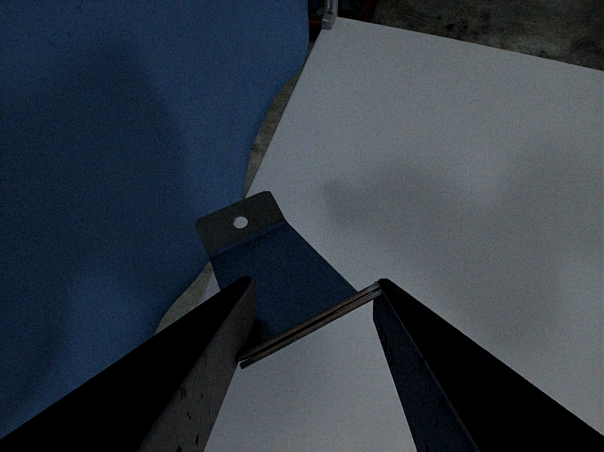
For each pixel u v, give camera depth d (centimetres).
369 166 49.6
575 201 45.7
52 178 20.4
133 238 29.8
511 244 44.1
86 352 29.6
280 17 45.6
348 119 52.8
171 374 5.1
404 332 6.7
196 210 37.5
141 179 27.5
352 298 8.4
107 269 29.2
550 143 49.2
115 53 20.9
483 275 42.9
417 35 58.5
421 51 57.1
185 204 35.0
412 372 6.0
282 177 49.8
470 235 44.9
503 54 55.9
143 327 39.5
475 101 52.7
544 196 46.2
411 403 6.0
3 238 19.6
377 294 8.5
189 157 32.6
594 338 39.3
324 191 48.5
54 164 20.1
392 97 53.9
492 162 48.6
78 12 17.9
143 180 27.7
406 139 50.9
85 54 19.1
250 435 38.0
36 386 24.1
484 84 53.8
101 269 28.5
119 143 23.9
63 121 19.5
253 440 37.8
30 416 24.0
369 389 39.0
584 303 40.8
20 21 15.5
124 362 5.3
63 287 25.6
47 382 25.1
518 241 44.2
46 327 24.9
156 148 27.7
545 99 52.1
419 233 45.4
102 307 31.0
